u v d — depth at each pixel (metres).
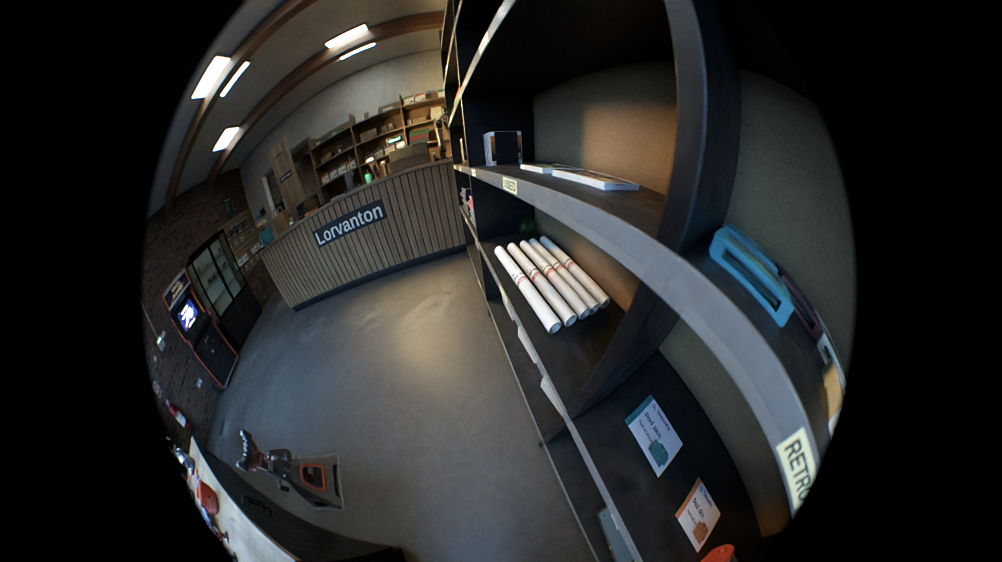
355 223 1.323
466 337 1.109
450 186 1.525
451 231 1.752
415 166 1.407
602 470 0.205
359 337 1.131
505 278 0.653
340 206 1.189
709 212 0.079
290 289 1.234
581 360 0.388
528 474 0.535
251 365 0.669
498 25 0.142
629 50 0.131
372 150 2.223
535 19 0.122
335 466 0.439
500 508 0.433
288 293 1.235
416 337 1.127
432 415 0.750
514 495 0.472
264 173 1.111
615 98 0.272
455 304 1.343
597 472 0.207
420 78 1.830
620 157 0.348
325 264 1.356
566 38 0.163
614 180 0.248
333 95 1.289
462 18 0.261
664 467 0.158
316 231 1.156
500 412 0.757
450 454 0.612
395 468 0.530
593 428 0.270
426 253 1.778
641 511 0.116
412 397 0.817
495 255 0.783
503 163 0.639
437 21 0.831
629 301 0.455
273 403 0.530
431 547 0.277
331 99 1.312
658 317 0.136
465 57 0.409
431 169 1.379
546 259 0.671
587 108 0.371
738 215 0.109
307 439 0.481
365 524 0.273
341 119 1.638
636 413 0.264
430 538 0.310
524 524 0.373
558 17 0.107
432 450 0.620
